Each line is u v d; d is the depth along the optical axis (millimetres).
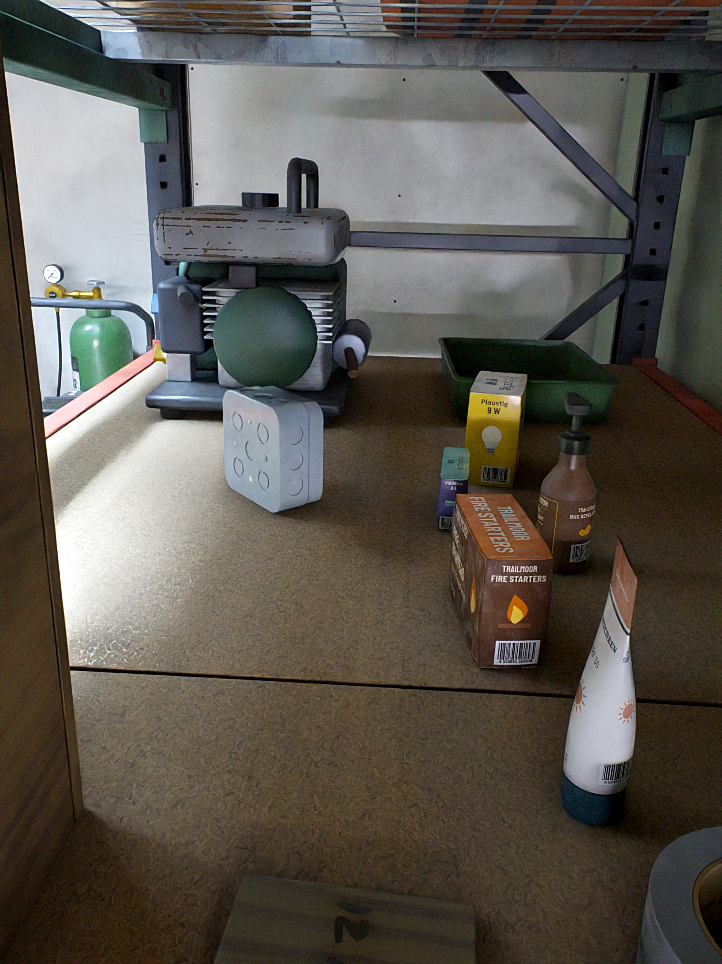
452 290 2475
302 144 2364
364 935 392
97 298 2387
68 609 700
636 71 1282
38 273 2533
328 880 437
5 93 352
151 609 703
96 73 1222
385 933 394
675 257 1781
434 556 817
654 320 1701
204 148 2383
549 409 1275
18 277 370
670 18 1099
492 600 609
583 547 779
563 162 2339
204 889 430
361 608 714
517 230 2407
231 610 705
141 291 2533
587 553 788
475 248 1694
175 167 1657
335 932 393
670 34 1216
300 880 437
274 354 1205
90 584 743
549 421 1284
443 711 578
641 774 522
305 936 391
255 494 933
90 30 1250
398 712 576
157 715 566
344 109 2326
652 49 1248
